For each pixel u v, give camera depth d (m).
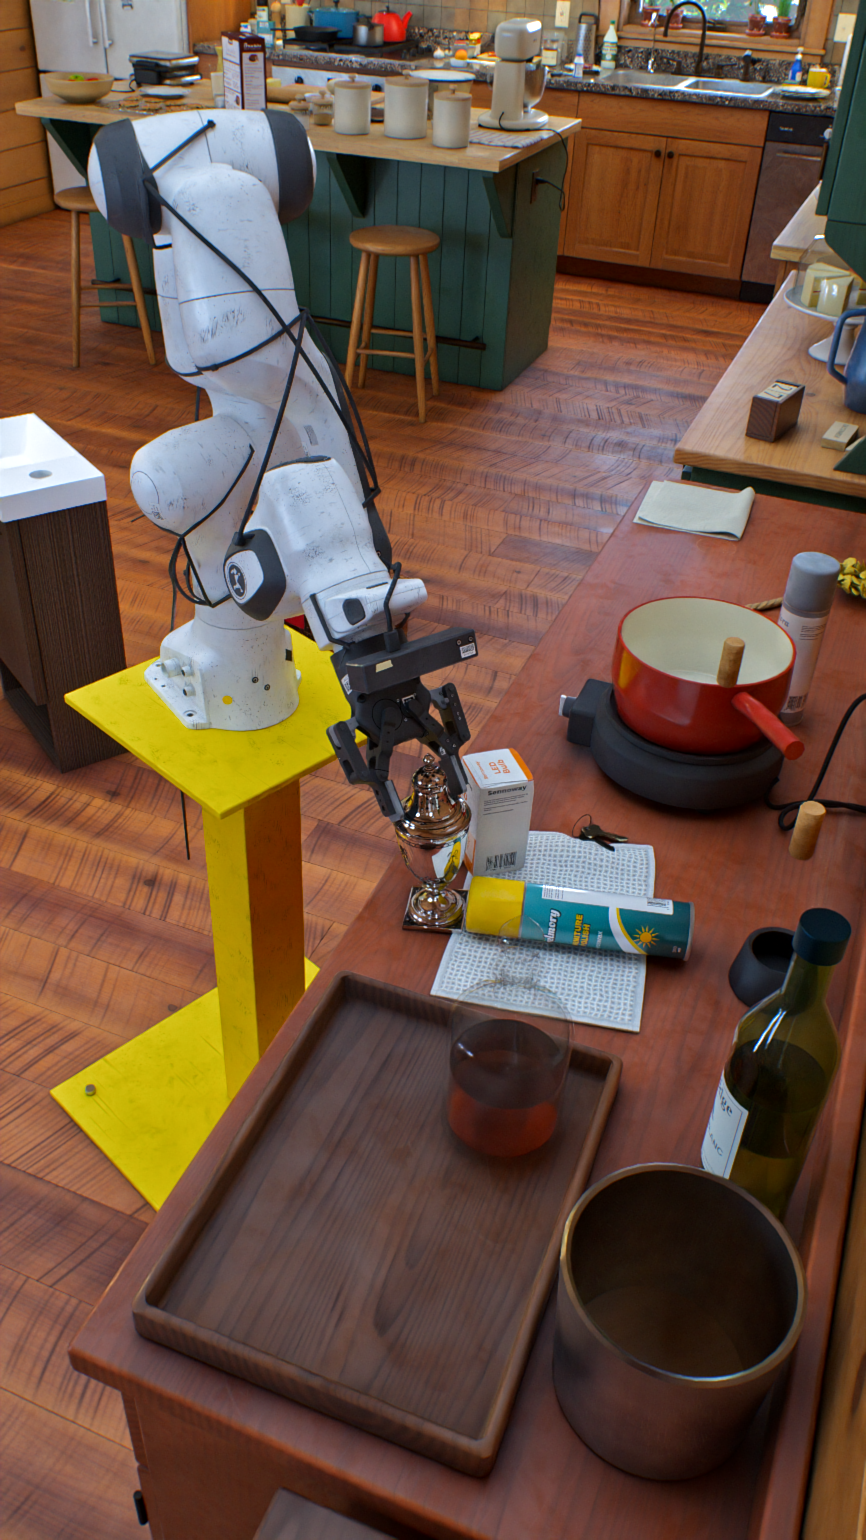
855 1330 0.741
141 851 2.644
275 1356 0.863
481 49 6.558
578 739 1.457
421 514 4.056
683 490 2.104
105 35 6.466
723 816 1.390
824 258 3.042
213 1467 0.922
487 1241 0.941
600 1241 0.866
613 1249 0.882
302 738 1.575
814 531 2.005
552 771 1.447
